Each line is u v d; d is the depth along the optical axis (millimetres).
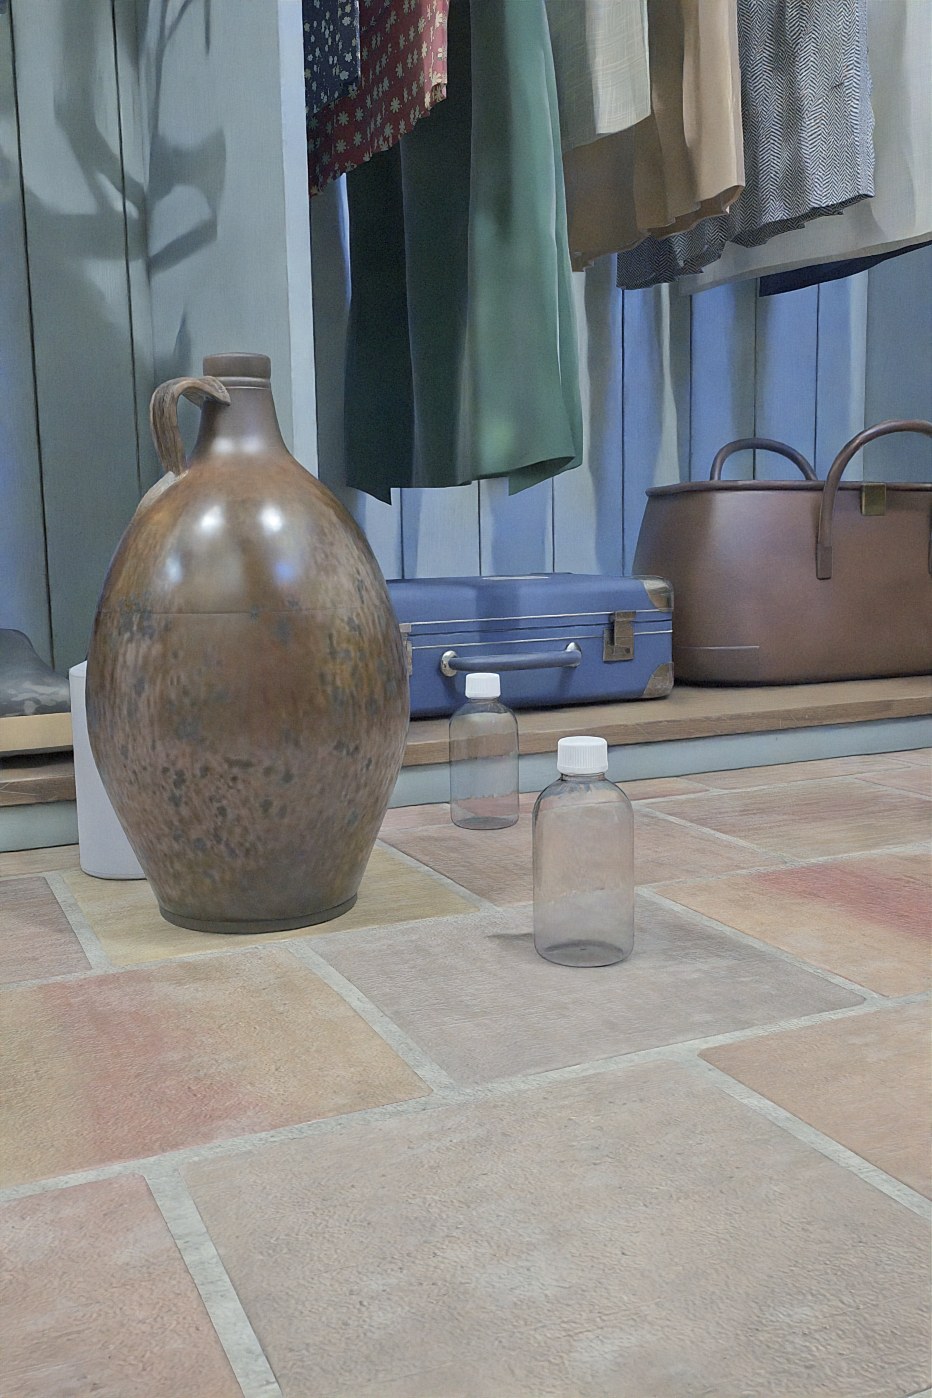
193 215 1380
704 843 1072
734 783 1318
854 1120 572
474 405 1325
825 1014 700
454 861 1030
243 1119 586
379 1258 472
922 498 1650
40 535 1587
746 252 1709
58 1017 715
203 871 834
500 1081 623
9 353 1549
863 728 1454
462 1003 722
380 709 842
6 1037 688
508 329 1279
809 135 1405
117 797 846
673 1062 639
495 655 1337
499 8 1227
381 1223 496
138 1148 561
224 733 792
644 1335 424
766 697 1493
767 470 2019
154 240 1561
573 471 1879
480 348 1304
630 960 788
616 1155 545
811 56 1404
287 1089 616
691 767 1364
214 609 792
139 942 842
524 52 1210
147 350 1614
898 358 2007
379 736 844
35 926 880
